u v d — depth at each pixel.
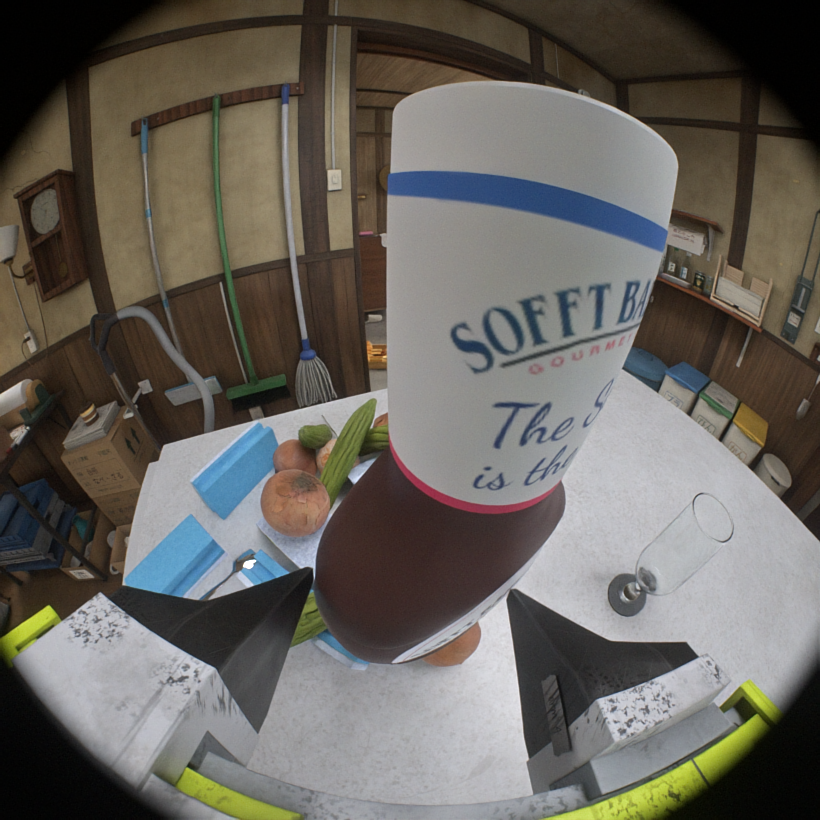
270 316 1.136
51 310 0.556
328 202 0.972
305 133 0.757
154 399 1.050
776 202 0.437
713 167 0.680
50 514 0.664
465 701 0.203
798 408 0.641
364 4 0.396
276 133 0.714
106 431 0.774
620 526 0.368
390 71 1.285
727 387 1.125
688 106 0.562
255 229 0.913
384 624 0.063
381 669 0.237
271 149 0.748
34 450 0.699
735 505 0.339
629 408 0.618
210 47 0.328
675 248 1.160
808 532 0.203
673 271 1.229
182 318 0.955
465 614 0.070
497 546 0.058
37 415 0.528
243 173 0.760
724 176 0.649
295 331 1.221
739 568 0.237
